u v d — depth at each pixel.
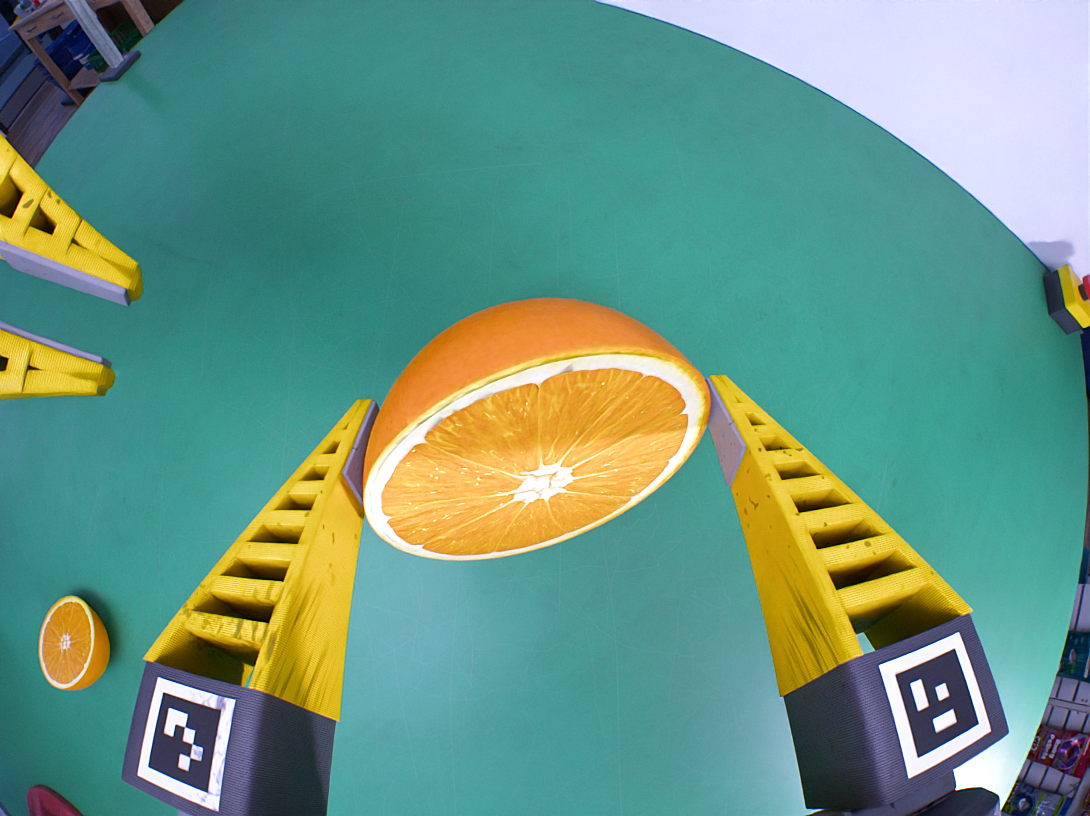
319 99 0.342
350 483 0.087
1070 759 0.398
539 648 0.257
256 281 0.297
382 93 0.345
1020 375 0.334
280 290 0.297
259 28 0.374
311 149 0.327
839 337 0.319
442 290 0.304
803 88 0.392
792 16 0.324
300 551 0.068
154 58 0.365
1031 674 0.258
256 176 0.319
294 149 0.327
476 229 0.316
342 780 0.225
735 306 0.316
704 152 0.350
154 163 0.321
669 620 0.265
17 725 0.174
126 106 0.342
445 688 0.247
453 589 0.262
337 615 0.074
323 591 0.071
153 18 1.341
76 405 0.264
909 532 0.287
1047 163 0.268
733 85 0.379
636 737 0.246
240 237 0.305
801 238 0.337
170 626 0.054
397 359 0.291
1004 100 0.251
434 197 0.321
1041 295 0.370
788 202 0.345
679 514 0.281
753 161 0.353
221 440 0.270
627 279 0.315
